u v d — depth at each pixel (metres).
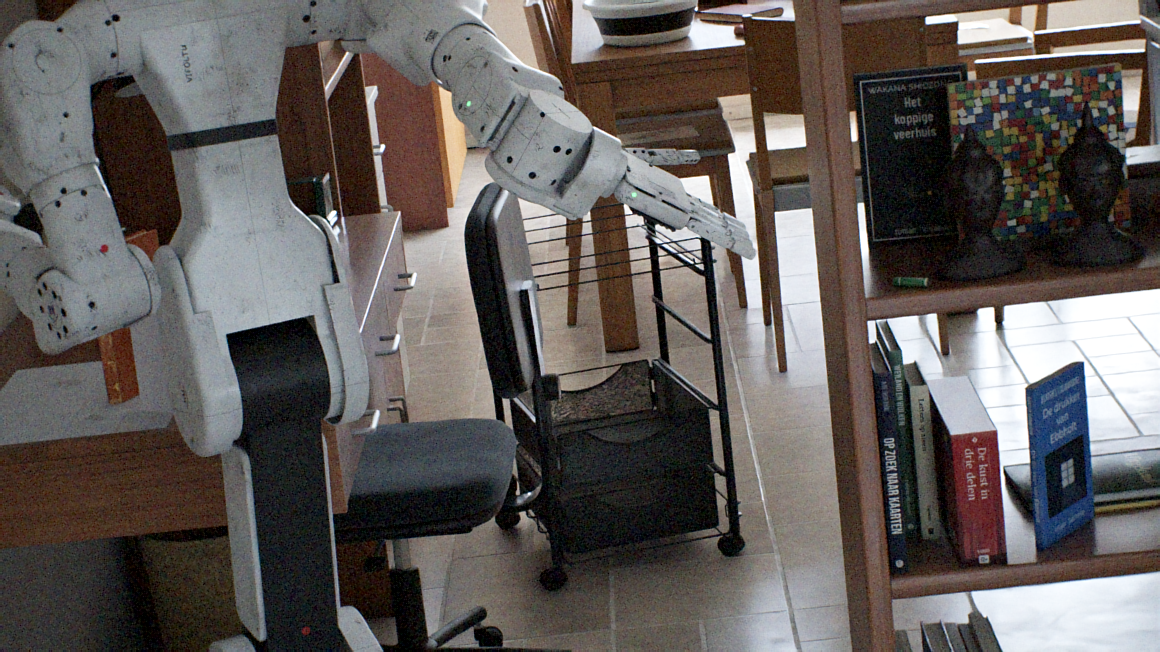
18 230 3.372
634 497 5.455
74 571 4.625
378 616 5.101
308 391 3.273
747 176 8.895
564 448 5.094
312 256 3.279
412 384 6.762
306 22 3.266
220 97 3.216
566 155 2.745
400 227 4.886
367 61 8.501
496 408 5.468
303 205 4.901
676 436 5.371
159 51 3.179
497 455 4.471
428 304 7.603
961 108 2.993
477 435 4.581
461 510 4.304
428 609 5.120
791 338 6.785
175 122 3.226
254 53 3.231
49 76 3.090
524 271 4.493
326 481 3.351
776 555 5.200
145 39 3.171
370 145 5.622
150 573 4.861
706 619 4.901
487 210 4.309
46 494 3.610
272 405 3.256
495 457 4.456
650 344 6.885
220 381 3.210
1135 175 3.081
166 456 3.597
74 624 4.582
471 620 4.788
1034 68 6.448
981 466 2.947
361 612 5.099
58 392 3.861
